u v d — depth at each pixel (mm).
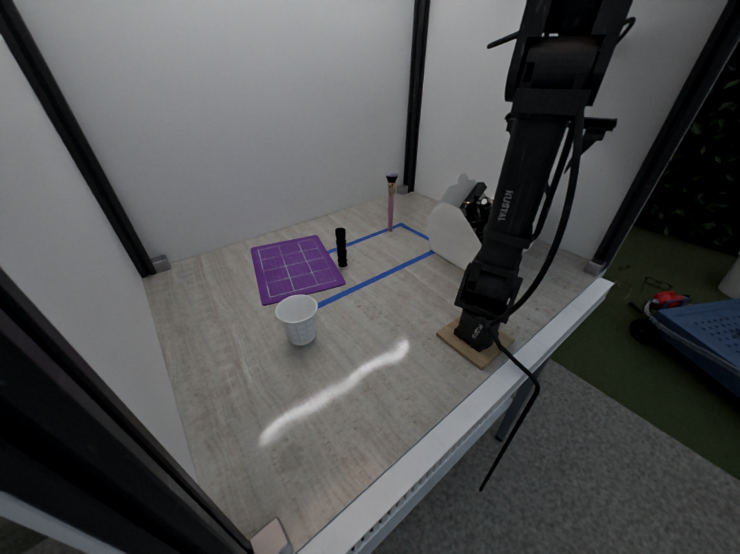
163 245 680
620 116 568
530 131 322
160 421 306
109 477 121
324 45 693
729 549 902
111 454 116
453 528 947
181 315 562
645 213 2551
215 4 547
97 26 475
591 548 906
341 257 671
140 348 363
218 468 351
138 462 127
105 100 518
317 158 815
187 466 326
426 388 434
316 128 774
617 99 563
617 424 1211
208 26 555
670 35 485
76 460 116
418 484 358
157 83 548
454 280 644
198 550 197
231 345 502
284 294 605
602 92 576
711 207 2169
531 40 321
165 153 604
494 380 447
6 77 337
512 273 403
